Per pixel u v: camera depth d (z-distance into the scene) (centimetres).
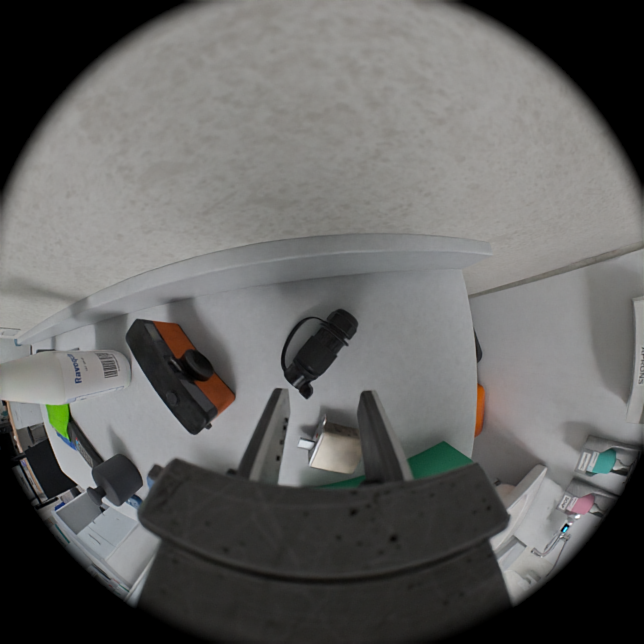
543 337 36.9
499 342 58.6
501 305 56.3
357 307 19.6
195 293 16.6
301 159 6.4
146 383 16.2
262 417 7.1
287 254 13.3
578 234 8.7
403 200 9.9
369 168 7.2
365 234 14.1
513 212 9.3
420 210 11.0
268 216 10.3
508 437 47.2
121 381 13.9
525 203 7.7
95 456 11.5
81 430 12.3
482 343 68.9
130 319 16.7
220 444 16.5
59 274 5.3
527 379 43.1
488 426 60.7
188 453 15.8
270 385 17.9
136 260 9.9
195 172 5.4
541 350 37.6
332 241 13.7
